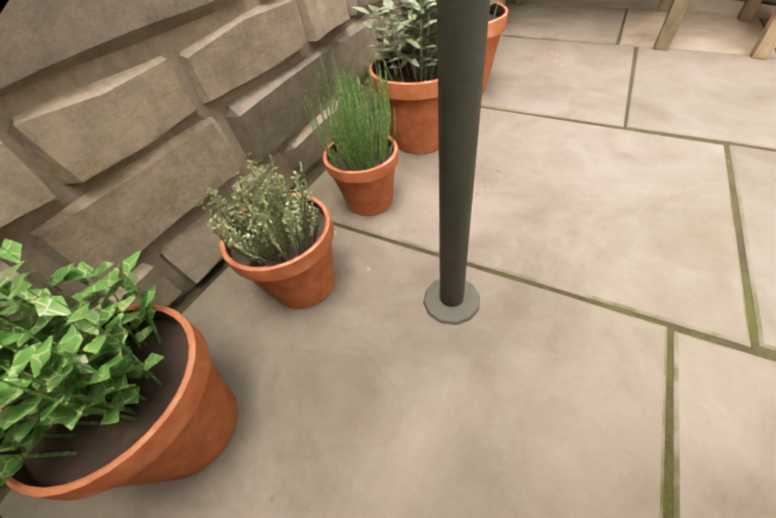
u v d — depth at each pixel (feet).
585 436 1.465
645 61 3.742
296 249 1.652
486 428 1.515
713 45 3.880
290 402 1.652
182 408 1.129
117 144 1.542
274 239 1.497
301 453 1.506
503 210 2.396
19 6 1.131
